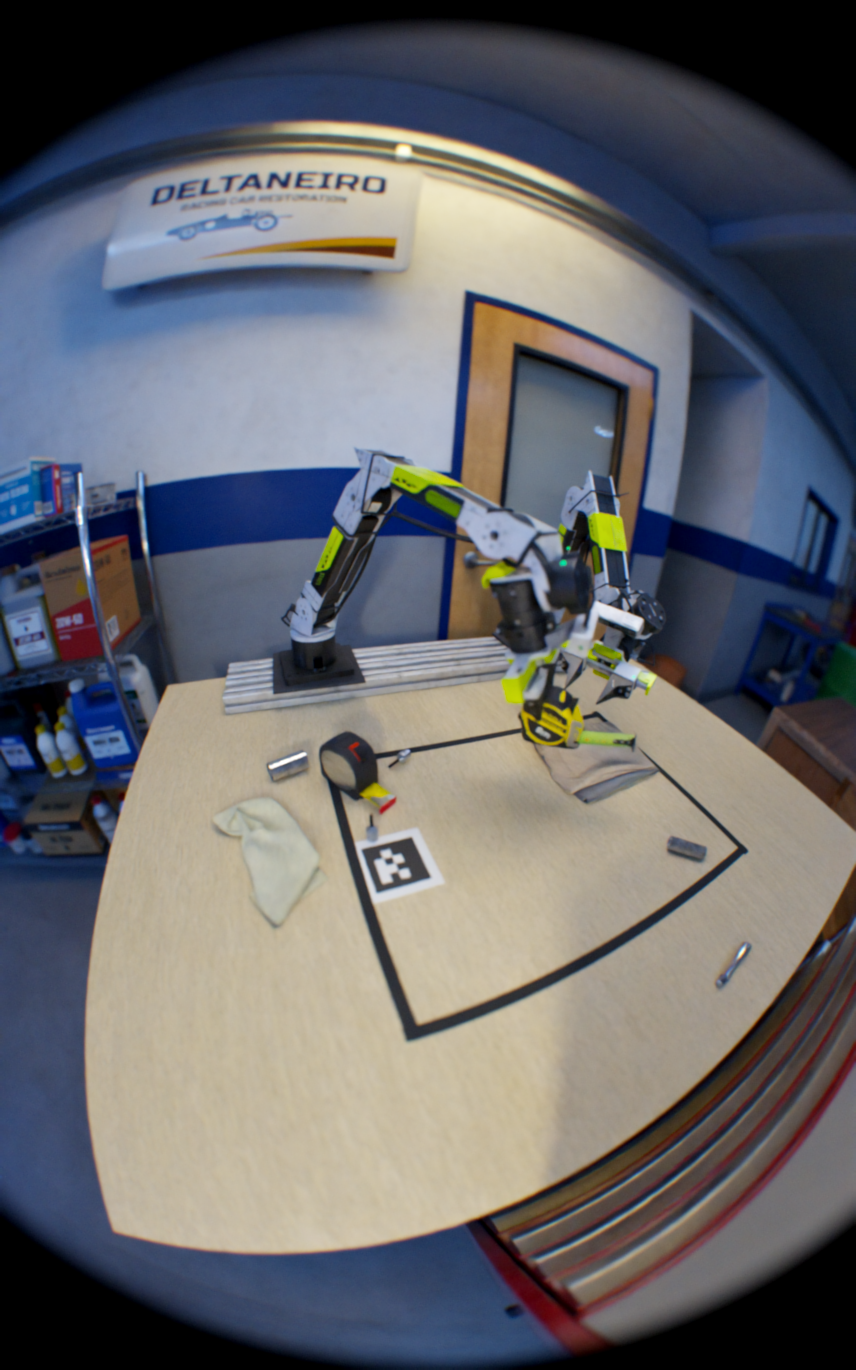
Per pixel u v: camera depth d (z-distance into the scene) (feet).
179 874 1.300
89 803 3.354
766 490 5.989
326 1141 0.563
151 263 1.415
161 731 2.097
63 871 3.384
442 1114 0.678
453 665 2.874
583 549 2.614
